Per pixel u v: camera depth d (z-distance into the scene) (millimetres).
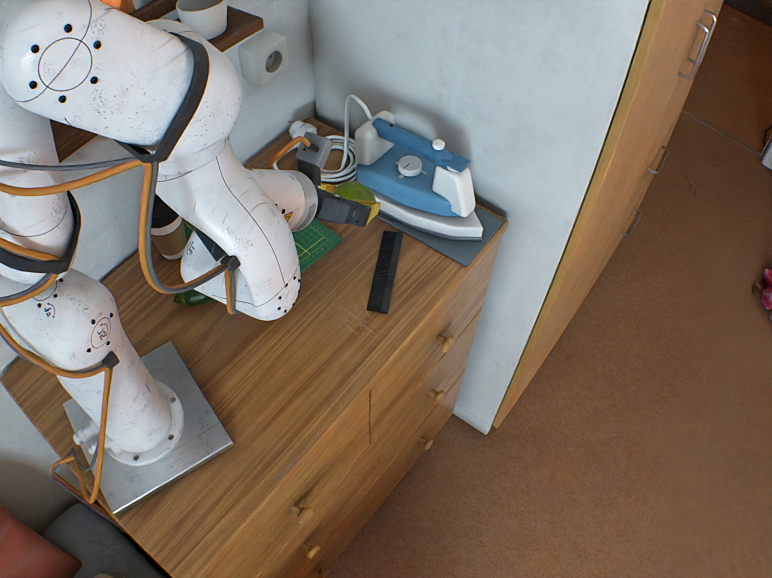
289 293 632
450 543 1502
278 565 977
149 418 699
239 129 1042
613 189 1042
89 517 1058
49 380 814
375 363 855
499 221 1014
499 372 1415
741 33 3262
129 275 933
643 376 1805
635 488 1589
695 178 2362
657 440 1676
